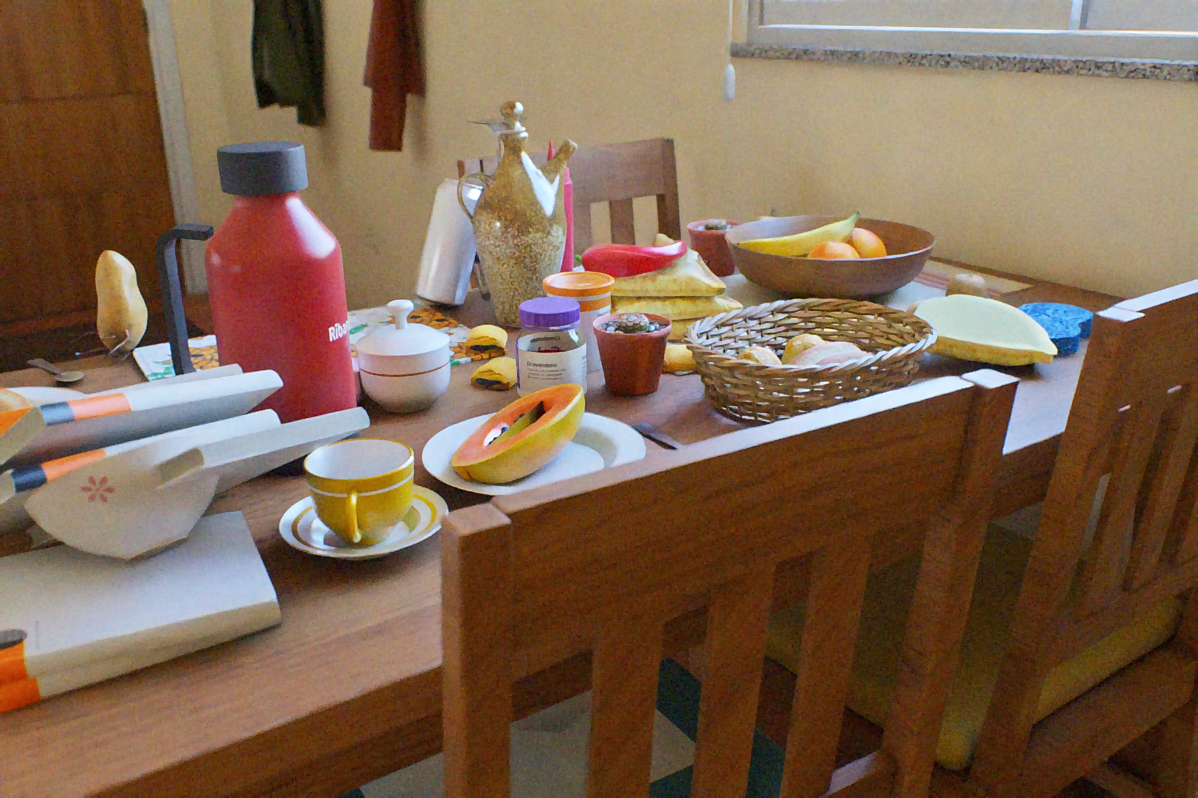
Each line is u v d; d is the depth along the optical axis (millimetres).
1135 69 1360
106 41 4156
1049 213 1525
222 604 702
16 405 1011
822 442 673
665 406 1100
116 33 4168
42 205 4187
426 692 689
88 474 688
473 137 2815
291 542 802
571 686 824
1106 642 1234
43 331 4102
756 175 1989
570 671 819
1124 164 1422
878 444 702
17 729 635
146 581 731
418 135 3070
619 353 1111
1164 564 1160
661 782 1031
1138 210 1420
